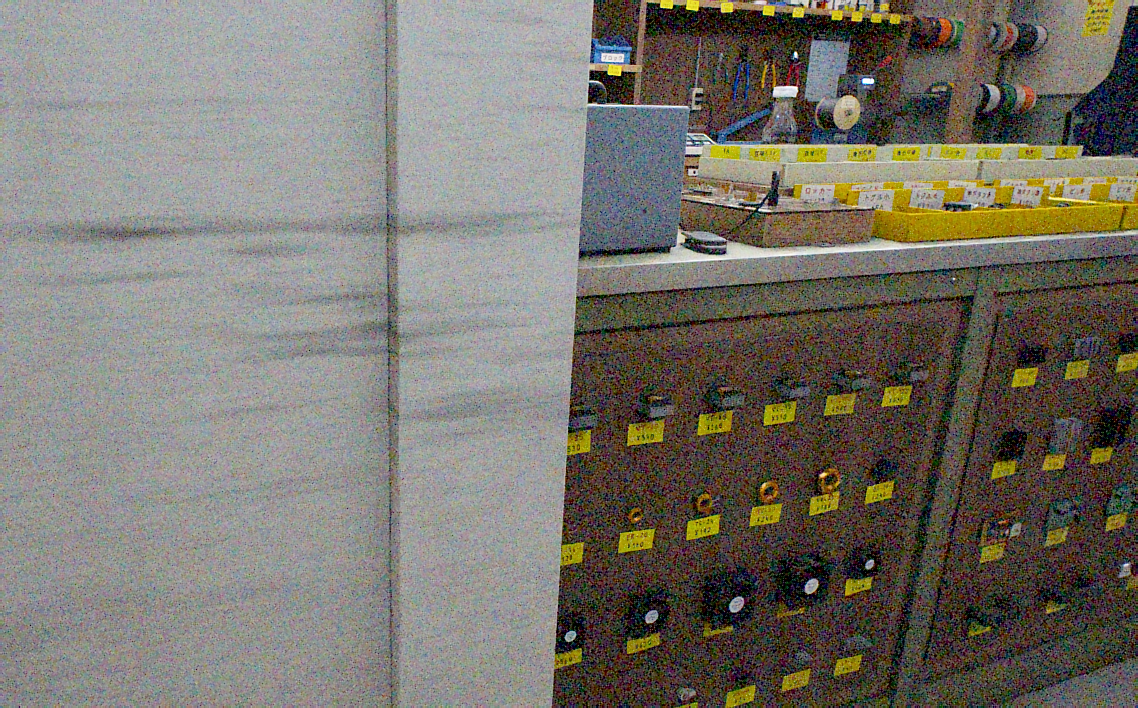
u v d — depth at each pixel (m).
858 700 1.065
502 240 0.442
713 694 0.954
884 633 1.040
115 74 0.371
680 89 2.943
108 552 0.431
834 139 3.075
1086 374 1.041
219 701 0.479
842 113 2.923
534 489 0.495
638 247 0.793
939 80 3.378
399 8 0.389
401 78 0.398
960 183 1.157
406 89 0.401
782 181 1.069
